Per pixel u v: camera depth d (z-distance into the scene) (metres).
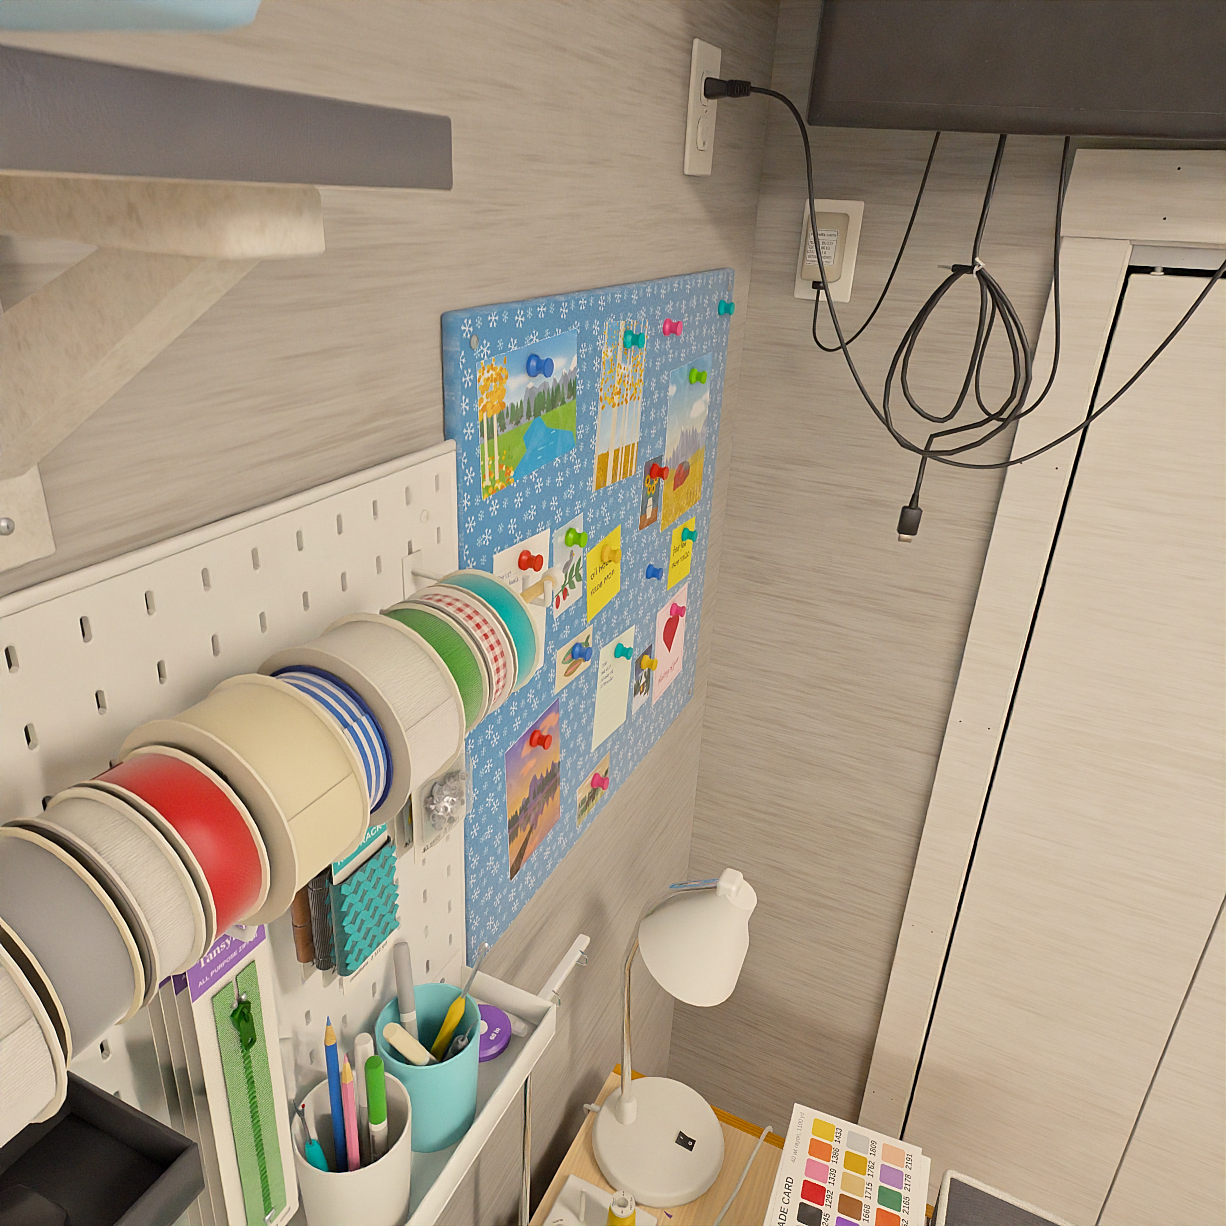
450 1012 0.682
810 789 1.416
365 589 0.565
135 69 0.177
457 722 0.426
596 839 1.117
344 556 0.540
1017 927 1.363
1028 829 1.301
